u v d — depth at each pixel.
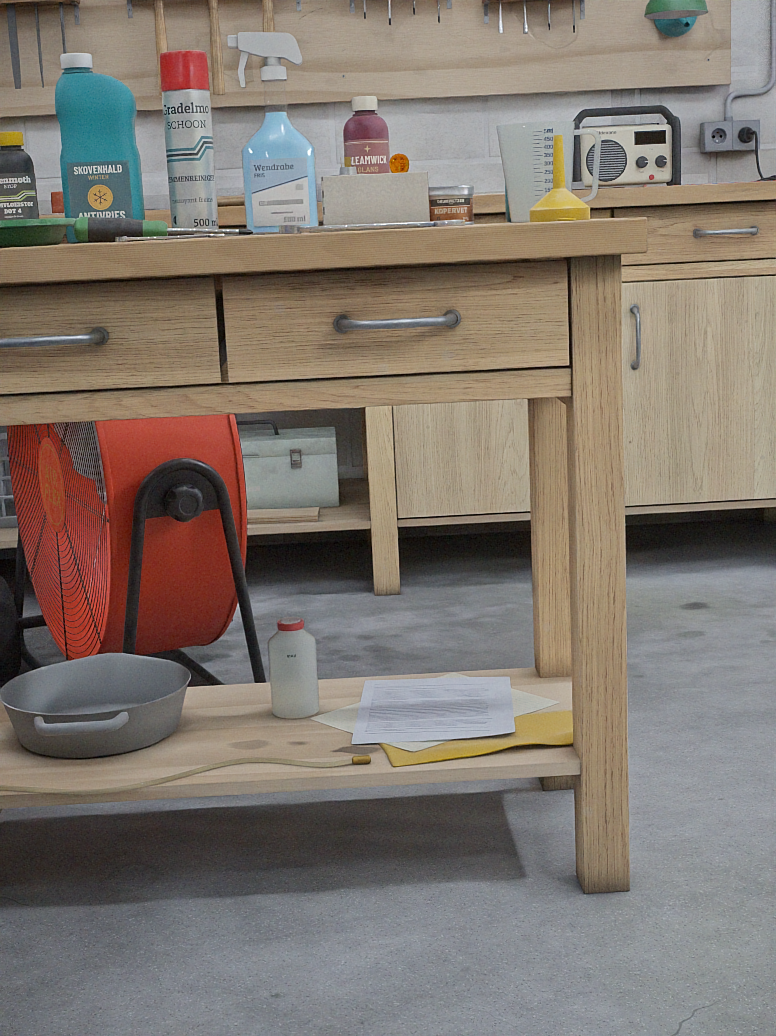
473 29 3.753
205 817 2.177
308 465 3.568
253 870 1.989
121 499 2.302
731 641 2.936
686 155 3.877
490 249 1.656
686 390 3.361
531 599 3.333
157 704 1.941
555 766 1.841
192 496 2.305
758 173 3.894
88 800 1.825
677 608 3.199
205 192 1.985
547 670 2.177
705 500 3.415
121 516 2.307
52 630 2.741
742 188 3.226
